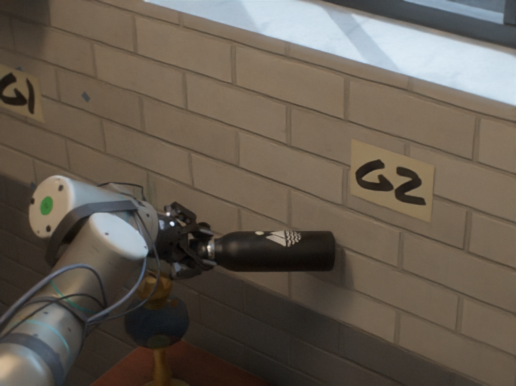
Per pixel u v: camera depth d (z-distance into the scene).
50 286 1.564
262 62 1.843
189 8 1.919
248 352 2.233
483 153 1.643
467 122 1.636
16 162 2.454
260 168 1.964
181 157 2.087
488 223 1.697
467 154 1.663
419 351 1.921
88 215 1.562
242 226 2.067
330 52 1.744
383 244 1.858
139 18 1.985
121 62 2.072
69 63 2.172
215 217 2.105
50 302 1.367
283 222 1.990
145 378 2.191
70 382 2.755
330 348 2.067
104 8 2.032
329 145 1.833
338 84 1.760
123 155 2.197
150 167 2.160
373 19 1.858
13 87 2.326
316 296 2.025
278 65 1.823
